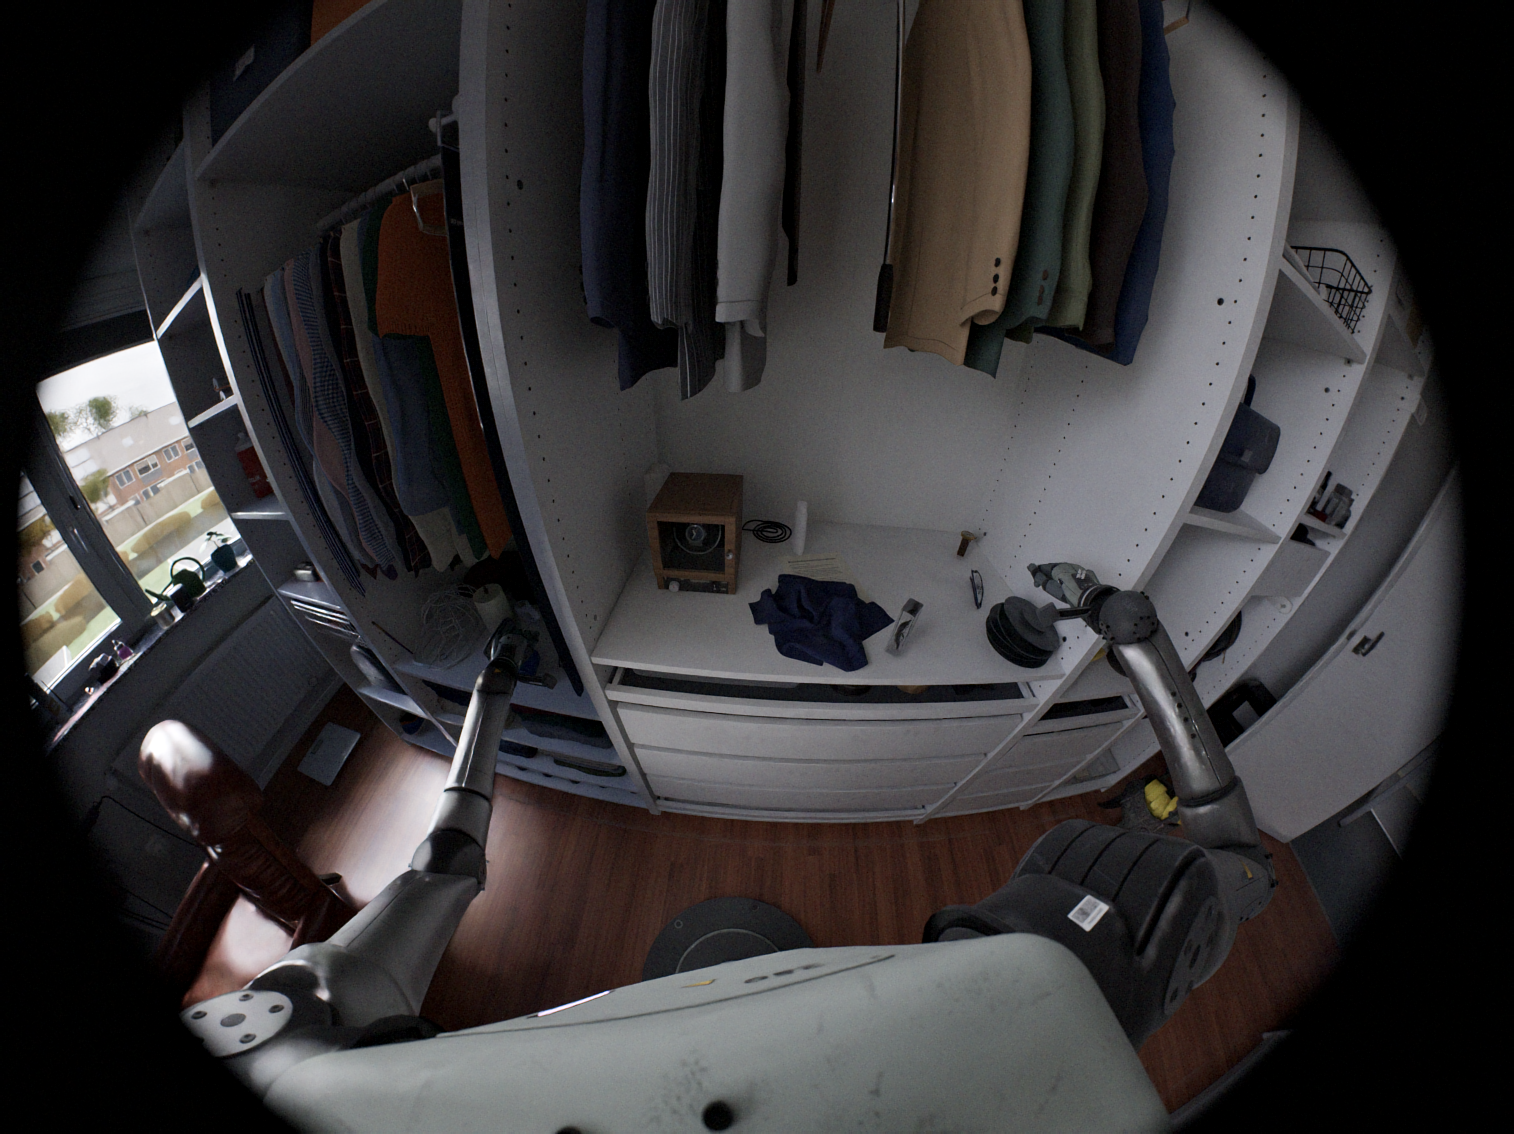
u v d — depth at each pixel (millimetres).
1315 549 342
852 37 358
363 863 773
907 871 985
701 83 237
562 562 526
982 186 263
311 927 330
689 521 675
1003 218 249
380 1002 79
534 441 424
